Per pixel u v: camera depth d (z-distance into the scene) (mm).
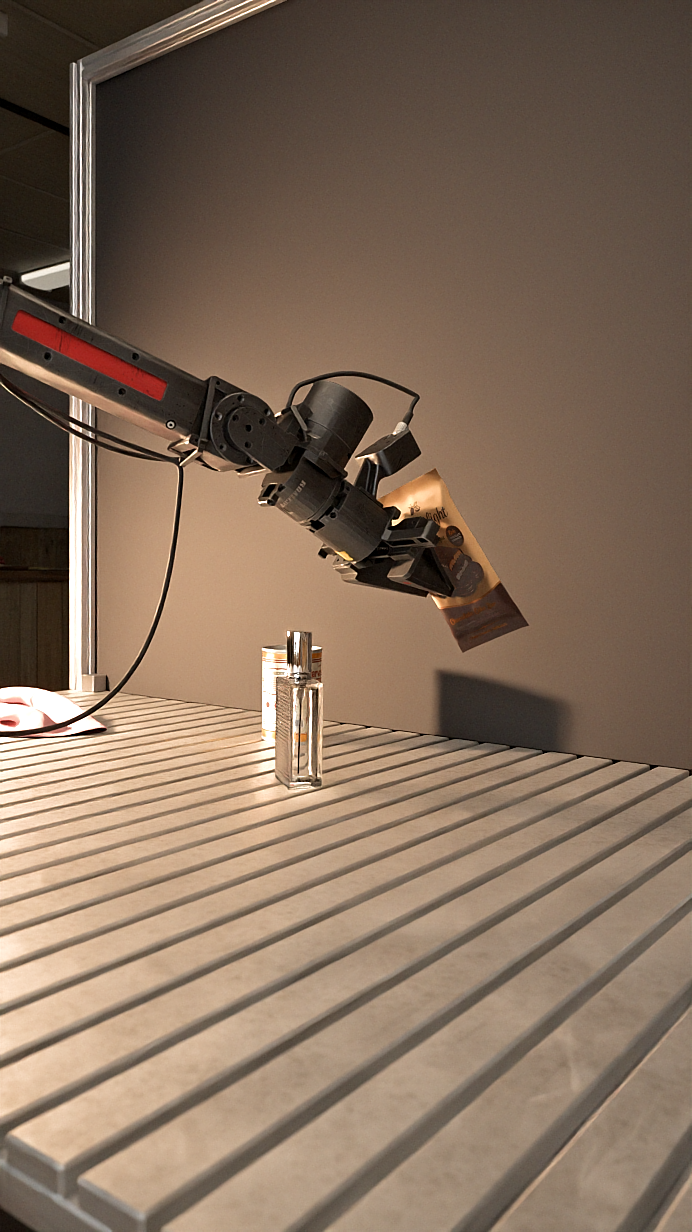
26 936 547
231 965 511
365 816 816
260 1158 360
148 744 1136
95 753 1075
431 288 1193
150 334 1497
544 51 1095
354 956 525
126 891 629
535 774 1011
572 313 1084
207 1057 416
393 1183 333
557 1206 322
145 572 1519
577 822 806
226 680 1420
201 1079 398
